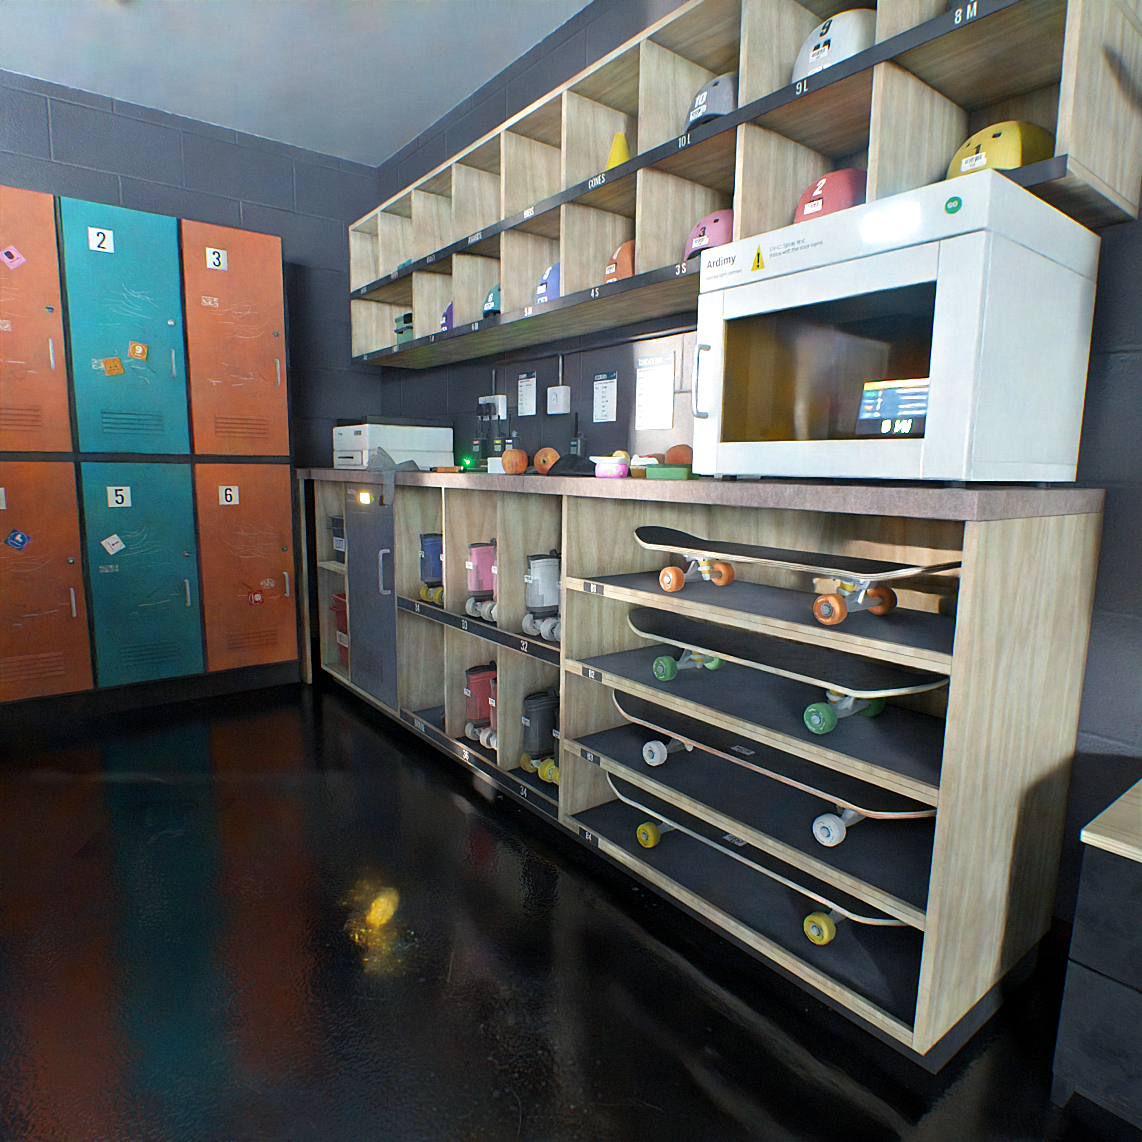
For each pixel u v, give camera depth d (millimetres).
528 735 1942
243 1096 1054
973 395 969
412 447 2787
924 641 1112
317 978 1305
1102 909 972
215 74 2593
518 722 2032
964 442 977
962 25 1068
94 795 2005
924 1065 1121
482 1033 1184
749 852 1433
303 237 3251
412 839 1803
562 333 2297
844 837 1291
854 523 1619
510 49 2425
